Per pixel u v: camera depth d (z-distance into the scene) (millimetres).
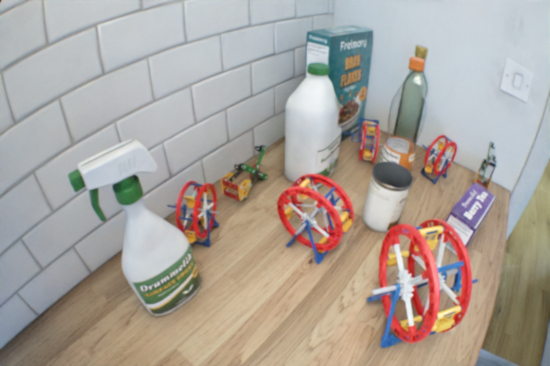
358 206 605
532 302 1225
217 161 633
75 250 417
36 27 229
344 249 523
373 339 389
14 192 290
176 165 544
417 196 628
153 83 431
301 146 589
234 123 626
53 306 393
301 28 660
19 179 293
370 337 392
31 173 310
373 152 711
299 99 545
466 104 635
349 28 651
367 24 698
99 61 337
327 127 559
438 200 617
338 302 442
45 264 366
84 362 328
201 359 366
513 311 1217
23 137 280
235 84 579
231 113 606
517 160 594
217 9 455
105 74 356
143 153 293
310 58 623
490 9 456
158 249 354
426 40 619
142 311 417
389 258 409
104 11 302
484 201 498
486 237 526
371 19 683
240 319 420
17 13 193
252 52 574
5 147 258
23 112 267
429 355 356
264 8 539
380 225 537
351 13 707
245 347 385
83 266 439
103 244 465
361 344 385
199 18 437
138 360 351
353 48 632
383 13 651
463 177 682
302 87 547
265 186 652
